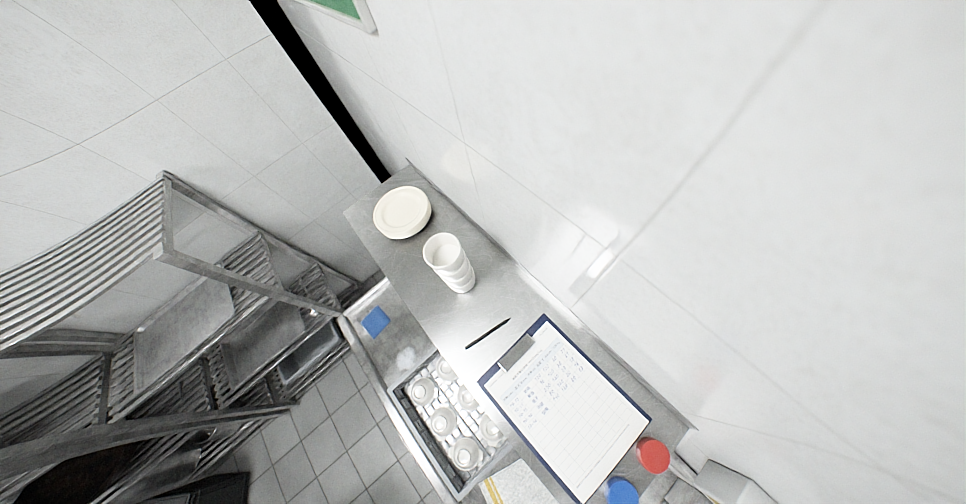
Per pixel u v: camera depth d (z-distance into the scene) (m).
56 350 0.932
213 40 0.783
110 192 0.810
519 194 0.382
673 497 0.755
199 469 1.654
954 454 0.127
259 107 1.012
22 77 0.586
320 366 1.972
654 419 0.469
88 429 0.814
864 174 0.089
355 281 2.169
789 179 0.113
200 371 1.423
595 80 0.167
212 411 1.236
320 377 1.929
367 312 1.276
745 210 0.142
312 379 1.927
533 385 0.526
